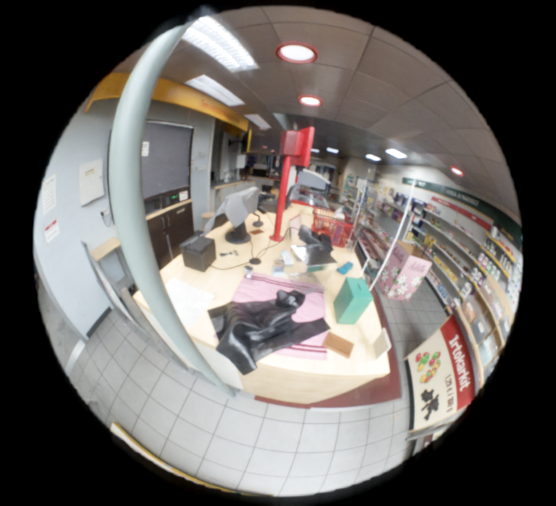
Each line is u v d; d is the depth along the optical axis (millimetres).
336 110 1530
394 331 1400
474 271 1011
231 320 424
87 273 659
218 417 585
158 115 956
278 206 940
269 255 864
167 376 743
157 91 555
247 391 801
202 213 2769
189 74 599
